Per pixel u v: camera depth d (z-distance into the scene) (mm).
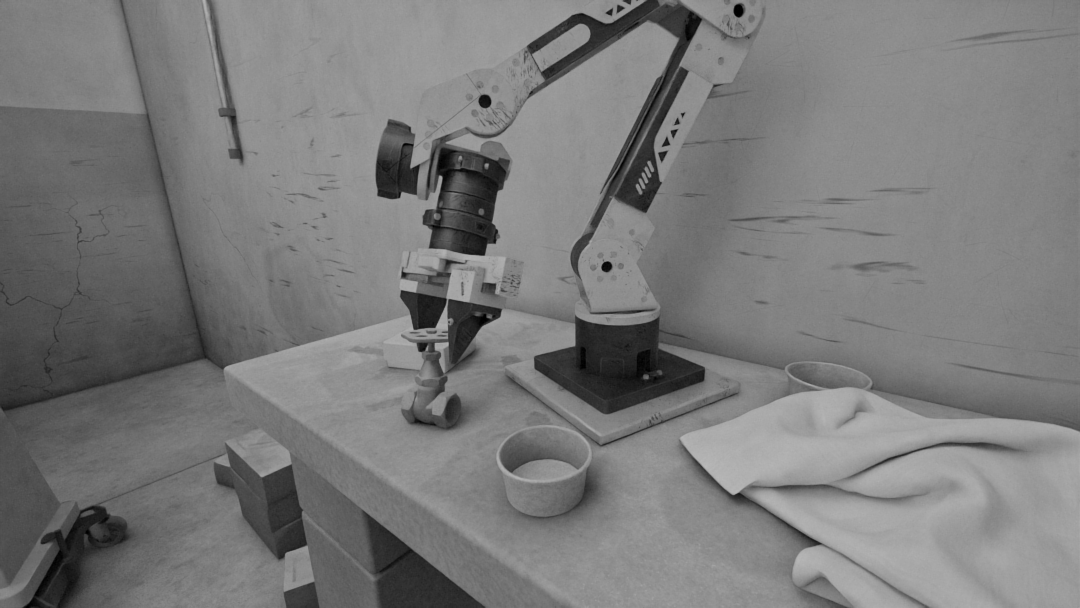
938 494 312
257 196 1518
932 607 245
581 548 316
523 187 796
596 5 419
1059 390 437
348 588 632
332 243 1268
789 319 573
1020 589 255
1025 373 449
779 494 343
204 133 1695
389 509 403
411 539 389
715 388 513
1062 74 394
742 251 591
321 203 1257
